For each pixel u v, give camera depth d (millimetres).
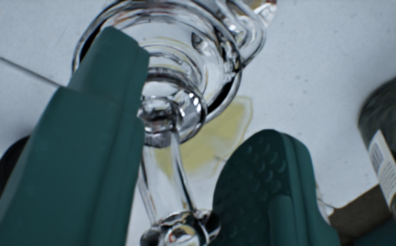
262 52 246
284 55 249
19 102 257
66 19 216
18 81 244
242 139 303
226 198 102
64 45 228
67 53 233
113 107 63
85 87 65
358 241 2194
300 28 234
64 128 55
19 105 259
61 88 59
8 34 218
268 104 279
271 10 218
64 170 51
